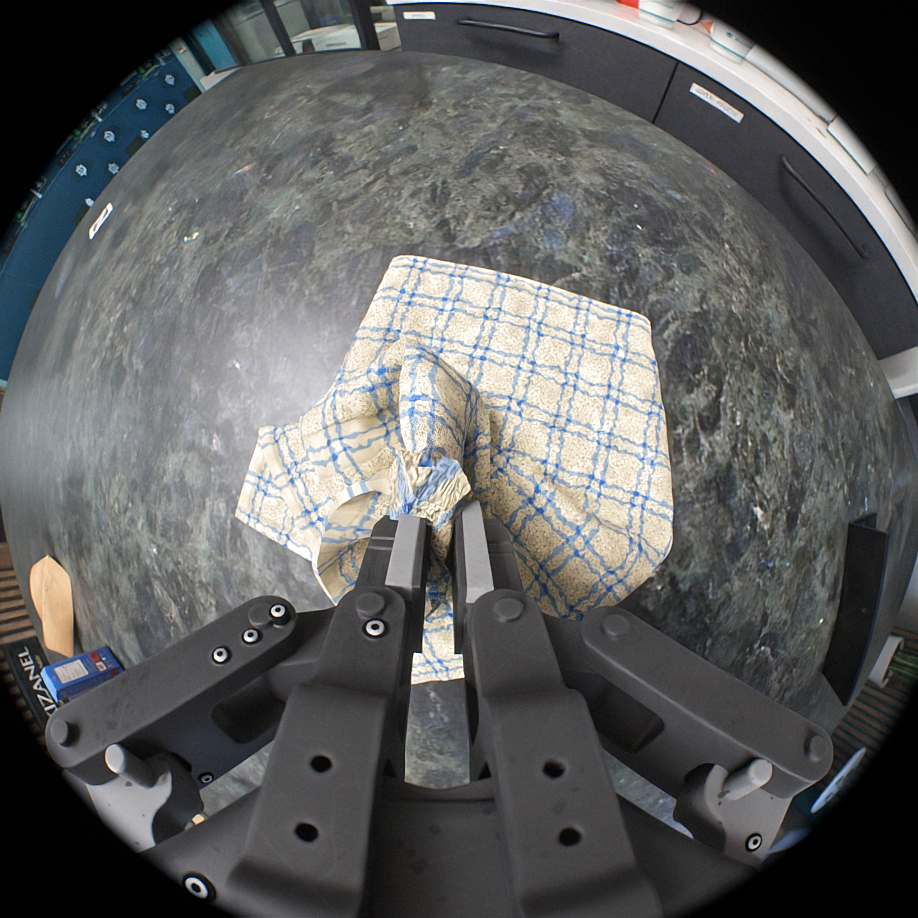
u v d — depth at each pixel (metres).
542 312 0.185
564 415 0.176
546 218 0.195
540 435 0.174
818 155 0.102
